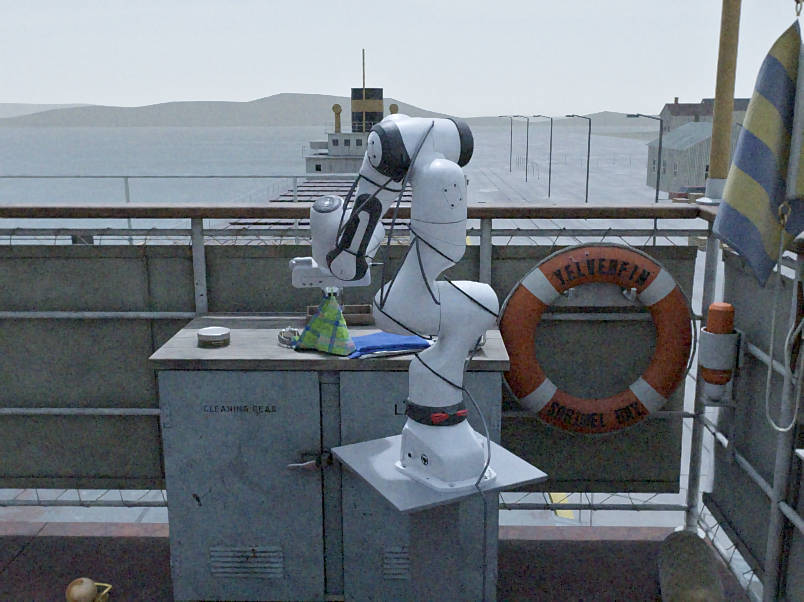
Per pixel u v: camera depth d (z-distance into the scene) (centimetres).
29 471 286.5
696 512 276.1
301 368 215.3
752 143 179.3
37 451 285.1
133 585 253.8
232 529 226.8
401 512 156.0
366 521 225.6
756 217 180.7
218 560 228.4
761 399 230.5
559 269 252.3
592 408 262.7
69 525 291.2
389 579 229.2
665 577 236.0
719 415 263.8
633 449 280.4
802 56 175.4
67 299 273.1
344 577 229.4
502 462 177.3
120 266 270.2
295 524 226.2
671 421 278.9
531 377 260.2
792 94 180.5
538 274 254.1
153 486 285.8
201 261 265.1
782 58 177.5
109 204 261.2
